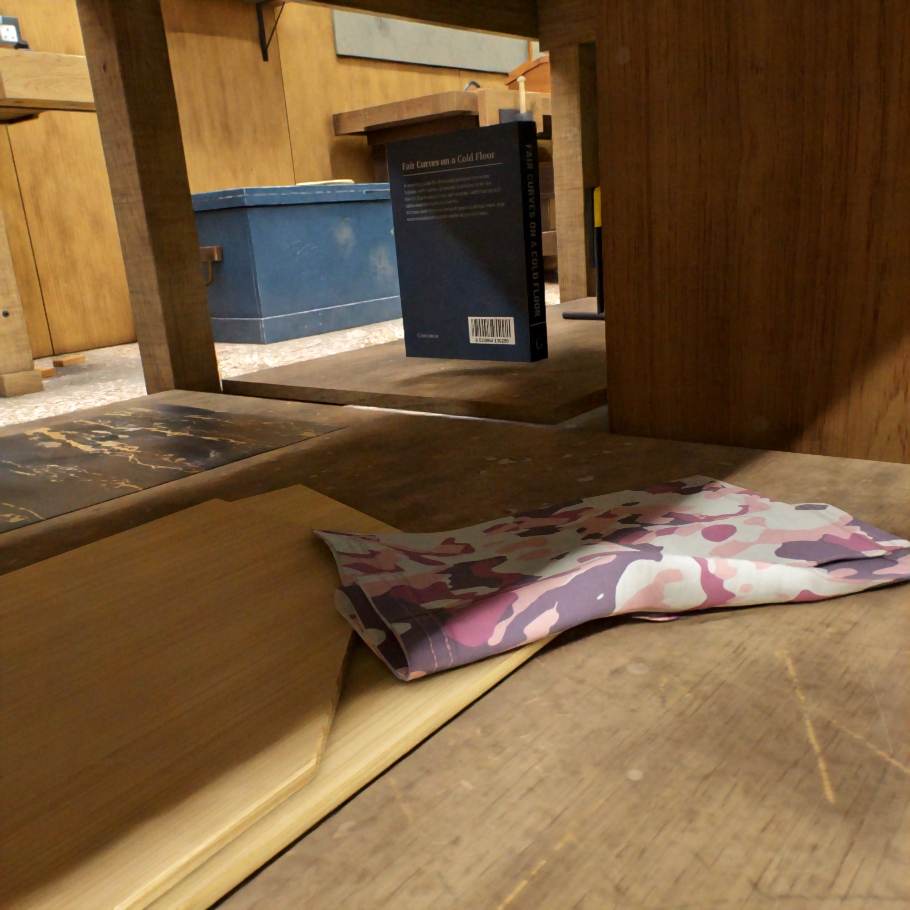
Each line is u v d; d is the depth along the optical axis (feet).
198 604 1.372
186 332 3.741
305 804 0.882
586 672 1.187
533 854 0.862
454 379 3.423
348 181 11.535
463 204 3.681
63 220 10.467
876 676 1.125
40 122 10.167
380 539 1.633
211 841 0.816
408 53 14.398
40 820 0.872
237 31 12.004
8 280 7.748
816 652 1.193
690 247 2.433
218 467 2.400
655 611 1.286
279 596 1.370
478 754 1.027
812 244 2.231
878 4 2.022
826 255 2.217
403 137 13.119
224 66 11.902
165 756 0.958
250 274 9.988
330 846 0.897
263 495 2.040
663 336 2.548
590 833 0.885
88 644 1.269
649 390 2.620
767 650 1.207
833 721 1.038
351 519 1.822
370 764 0.940
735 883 0.808
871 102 2.076
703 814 0.899
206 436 2.777
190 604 1.376
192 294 3.744
